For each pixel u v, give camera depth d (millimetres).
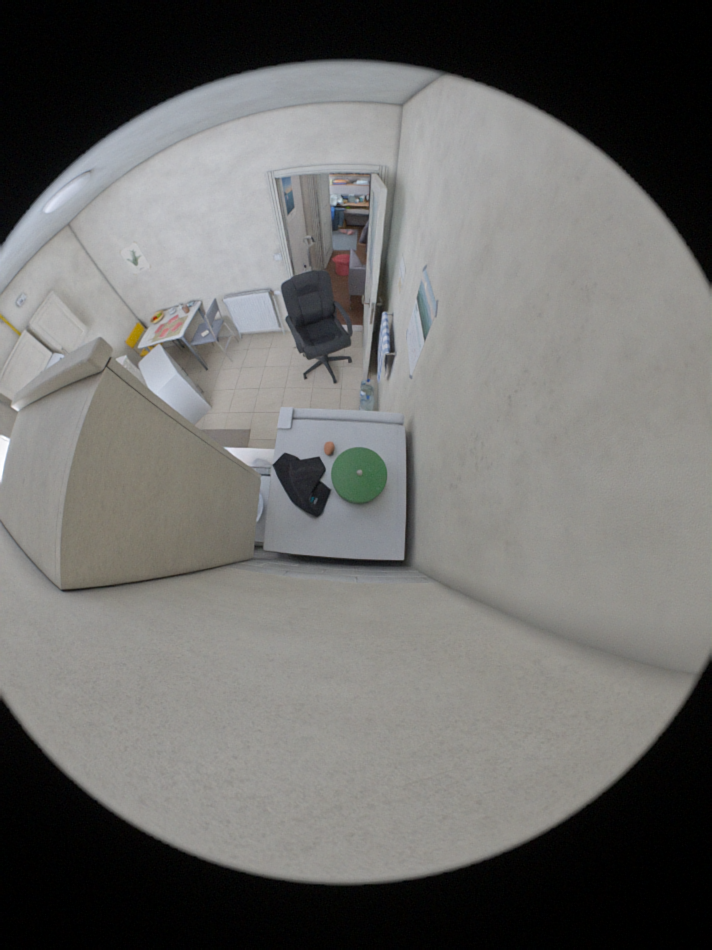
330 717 105
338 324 2244
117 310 1780
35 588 93
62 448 172
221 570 531
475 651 187
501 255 262
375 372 2691
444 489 618
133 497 283
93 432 199
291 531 869
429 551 690
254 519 819
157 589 281
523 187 119
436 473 689
